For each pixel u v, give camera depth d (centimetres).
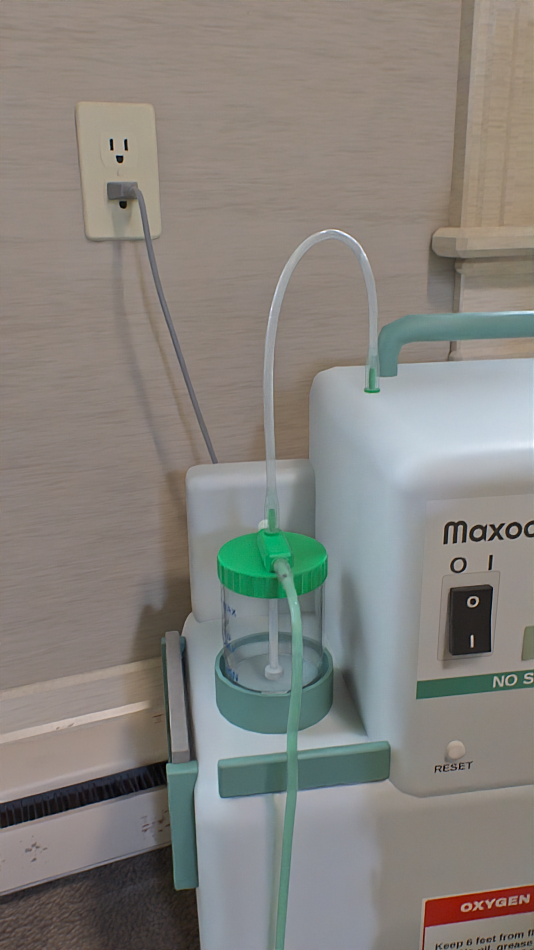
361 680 54.3
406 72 78.3
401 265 84.5
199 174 73.9
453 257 86.5
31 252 70.6
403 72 78.2
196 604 68.2
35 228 70.1
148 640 86.9
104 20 67.2
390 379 60.8
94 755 81.6
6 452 75.1
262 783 48.5
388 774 49.8
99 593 83.0
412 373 62.8
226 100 72.8
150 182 72.0
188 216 74.7
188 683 62.7
